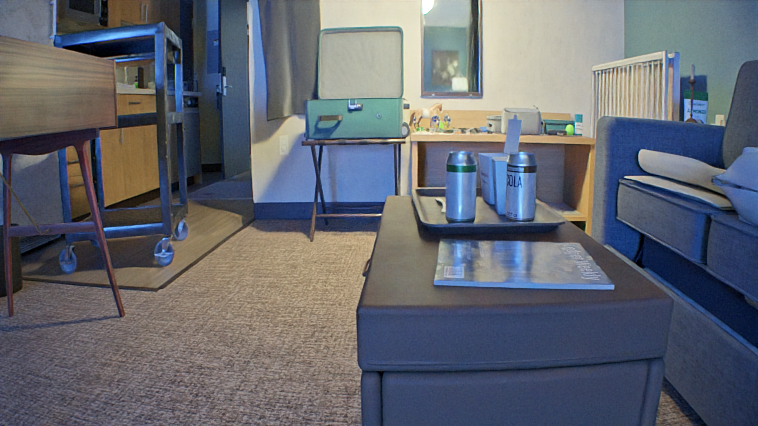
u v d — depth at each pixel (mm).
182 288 1937
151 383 1196
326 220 3057
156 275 2092
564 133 2702
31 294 1755
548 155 3084
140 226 2146
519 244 770
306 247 2578
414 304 554
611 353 546
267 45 2983
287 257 2397
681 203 1057
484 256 709
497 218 978
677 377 1012
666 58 1987
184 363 1321
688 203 1064
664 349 544
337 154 3192
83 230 1522
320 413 1122
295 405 1151
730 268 836
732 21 1716
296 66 3039
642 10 2644
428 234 871
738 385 757
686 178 1165
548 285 588
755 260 746
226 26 5250
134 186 3722
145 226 2155
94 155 2479
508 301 554
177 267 2217
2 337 1328
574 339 542
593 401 555
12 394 1020
